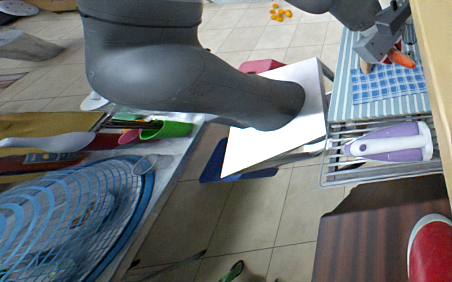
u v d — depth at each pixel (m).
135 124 0.629
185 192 0.981
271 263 0.821
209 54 0.382
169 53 0.322
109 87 0.276
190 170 1.045
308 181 1.015
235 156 0.563
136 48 0.310
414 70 0.583
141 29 0.298
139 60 0.295
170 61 0.315
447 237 0.280
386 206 0.376
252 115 0.511
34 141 0.547
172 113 0.826
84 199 0.598
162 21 0.303
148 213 0.610
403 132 0.420
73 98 1.322
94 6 0.251
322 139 0.985
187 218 0.915
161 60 0.308
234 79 0.404
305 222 0.908
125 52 0.300
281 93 0.586
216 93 0.368
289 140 0.593
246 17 1.908
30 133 0.722
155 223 0.903
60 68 1.488
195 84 0.332
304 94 0.690
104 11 0.257
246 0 2.034
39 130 0.737
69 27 1.798
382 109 0.502
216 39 1.704
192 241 0.864
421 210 0.368
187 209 0.937
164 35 0.335
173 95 0.312
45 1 1.770
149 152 0.725
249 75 0.471
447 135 0.050
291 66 0.781
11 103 1.295
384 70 0.582
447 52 0.069
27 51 1.445
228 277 0.735
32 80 1.415
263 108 0.526
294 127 0.620
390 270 0.317
